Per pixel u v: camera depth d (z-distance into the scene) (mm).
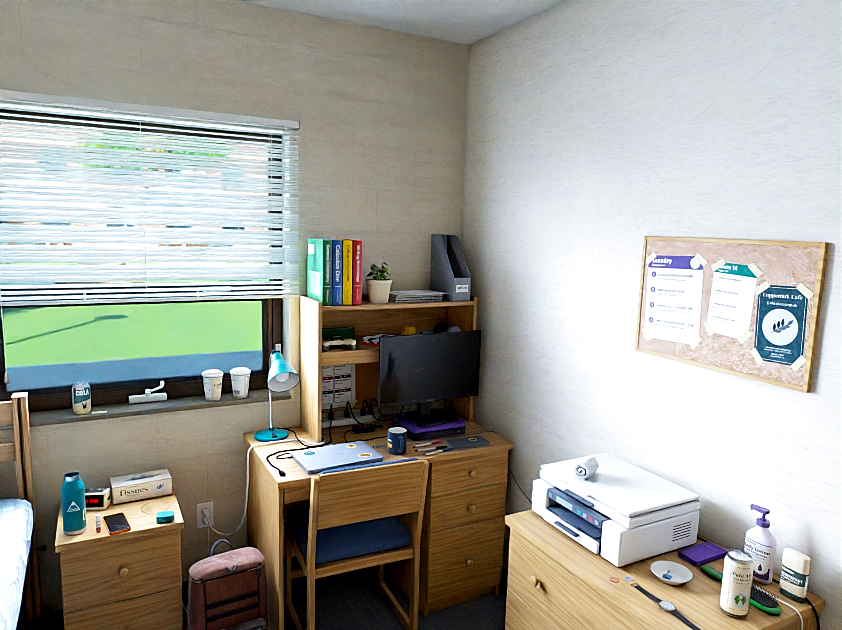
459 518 2715
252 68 2596
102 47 2335
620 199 2221
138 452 2607
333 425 2909
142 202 2425
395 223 3008
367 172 2902
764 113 1736
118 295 2440
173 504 2474
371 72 2840
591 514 1843
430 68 2975
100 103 2303
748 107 1777
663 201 2055
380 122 2896
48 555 2503
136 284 2463
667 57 2015
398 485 2383
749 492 1828
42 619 2443
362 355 2739
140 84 2412
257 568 2388
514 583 2066
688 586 1687
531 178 2661
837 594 1620
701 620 1540
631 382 2213
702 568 1757
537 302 2663
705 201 1915
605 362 2322
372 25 2793
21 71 2229
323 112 2763
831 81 1577
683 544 1877
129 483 2486
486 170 2959
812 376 1651
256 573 2395
